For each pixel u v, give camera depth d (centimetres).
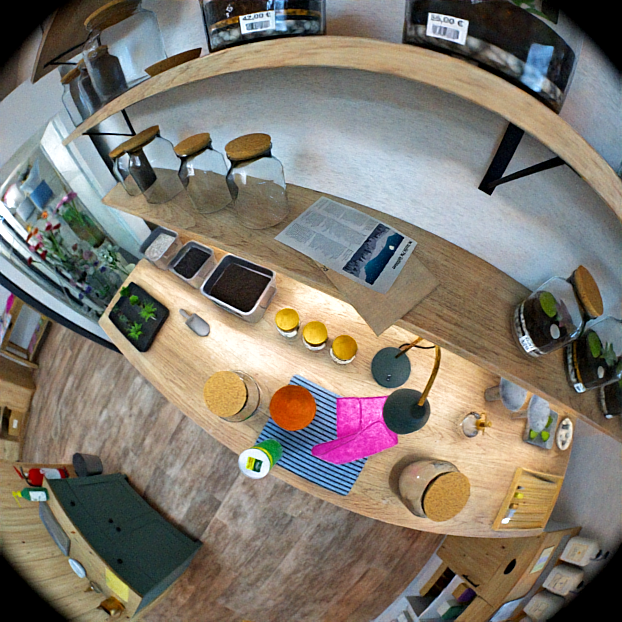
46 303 54.9
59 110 22.8
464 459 48.9
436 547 87.3
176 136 43.4
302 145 35.6
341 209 40.5
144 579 34.4
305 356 65.7
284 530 105.3
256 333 69.2
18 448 83.8
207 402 43.5
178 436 134.0
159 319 72.2
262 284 70.3
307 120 30.4
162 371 64.4
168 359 66.1
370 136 28.6
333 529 104.9
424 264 35.0
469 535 35.7
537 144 13.7
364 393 60.4
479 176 24.1
